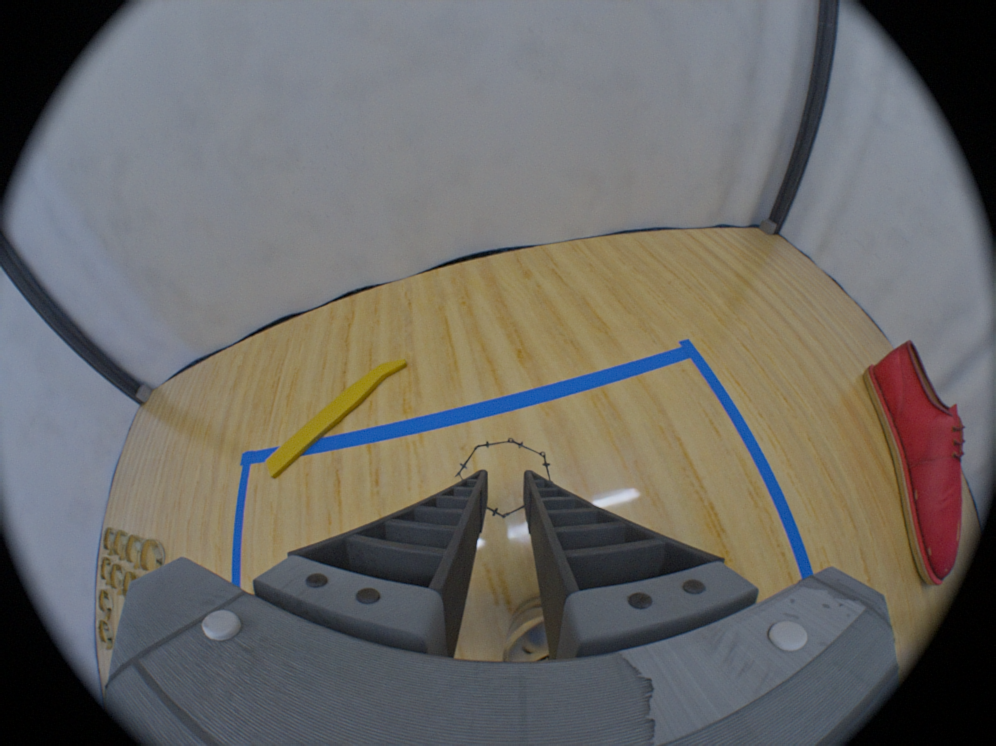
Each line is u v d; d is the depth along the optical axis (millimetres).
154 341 261
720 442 162
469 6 115
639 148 259
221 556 139
